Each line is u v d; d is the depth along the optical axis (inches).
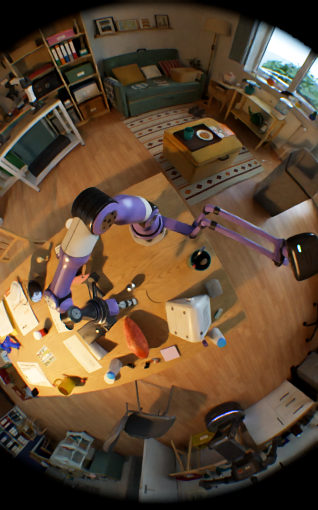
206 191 56.86
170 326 23.17
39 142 50.33
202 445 36.74
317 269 6.66
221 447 18.78
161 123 62.01
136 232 21.59
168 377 48.66
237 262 53.73
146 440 37.71
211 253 25.14
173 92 53.49
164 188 26.57
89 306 12.12
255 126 52.05
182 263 25.02
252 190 57.16
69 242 8.37
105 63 32.88
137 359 23.13
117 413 45.46
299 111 27.70
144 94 48.49
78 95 43.77
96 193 8.04
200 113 60.81
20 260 37.05
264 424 26.07
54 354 23.05
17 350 22.80
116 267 25.09
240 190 57.13
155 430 28.57
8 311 23.84
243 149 59.85
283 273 52.75
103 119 63.84
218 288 24.45
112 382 21.28
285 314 50.48
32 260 25.43
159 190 26.54
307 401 20.99
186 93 54.54
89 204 7.67
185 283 24.65
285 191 39.12
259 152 60.05
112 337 23.68
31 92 19.97
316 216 55.71
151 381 48.47
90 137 62.02
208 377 48.18
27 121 29.10
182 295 24.43
